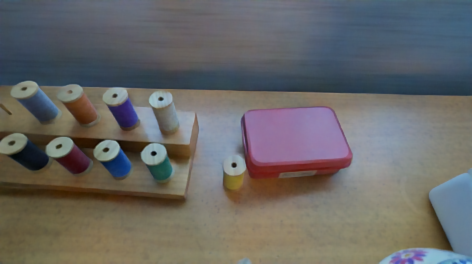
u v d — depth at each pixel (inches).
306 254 10.63
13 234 10.60
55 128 11.83
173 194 11.27
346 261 10.54
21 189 11.73
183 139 11.76
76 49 20.66
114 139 11.62
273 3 17.52
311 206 11.84
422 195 12.40
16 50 20.69
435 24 18.98
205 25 18.91
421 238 11.21
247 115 12.59
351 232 11.23
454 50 21.02
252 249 10.65
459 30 19.42
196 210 11.51
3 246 10.32
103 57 21.38
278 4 17.58
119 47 20.53
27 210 11.19
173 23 18.75
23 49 20.61
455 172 13.23
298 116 12.69
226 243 10.75
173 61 21.80
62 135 11.63
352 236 11.13
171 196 11.45
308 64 22.20
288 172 11.93
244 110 15.10
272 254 10.57
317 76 23.43
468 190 9.89
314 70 22.80
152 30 19.23
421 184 12.75
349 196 12.21
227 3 17.49
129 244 10.56
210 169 12.73
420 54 21.35
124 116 11.09
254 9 17.88
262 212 11.58
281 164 11.11
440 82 24.19
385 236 11.19
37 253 10.23
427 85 24.53
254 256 10.50
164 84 24.18
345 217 11.61
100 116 12.29
